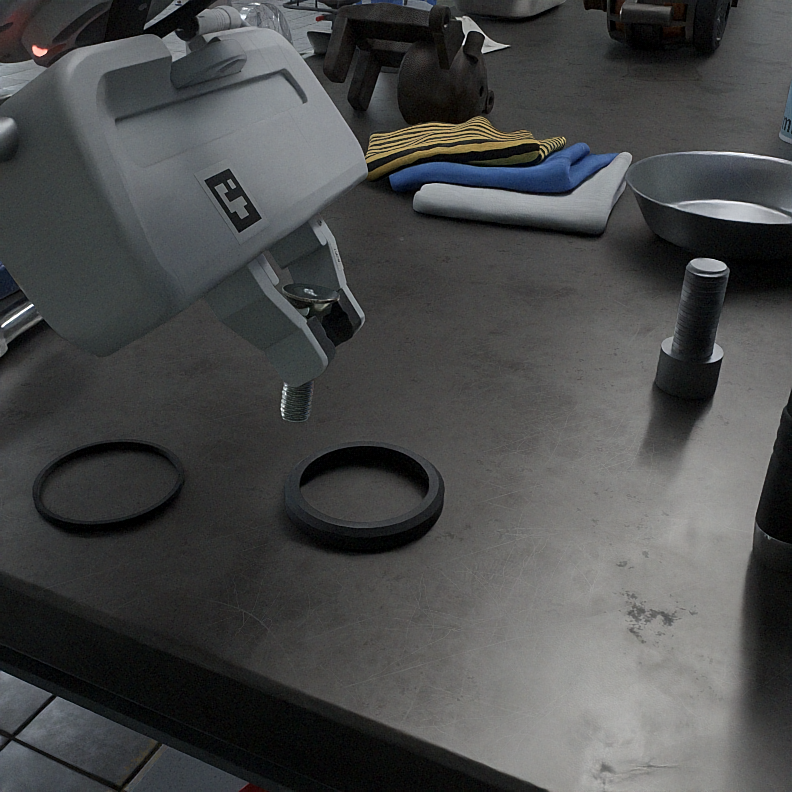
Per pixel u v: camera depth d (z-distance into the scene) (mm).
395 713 303
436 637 332
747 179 699
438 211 686
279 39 398
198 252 280
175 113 307
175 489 398
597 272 610
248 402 465
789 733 299
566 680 316
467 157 722
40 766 1349
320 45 1164
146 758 1366
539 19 1423
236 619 338
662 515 394
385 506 396
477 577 359
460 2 1399
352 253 630
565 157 718
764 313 562
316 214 377
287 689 312
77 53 257
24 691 1465
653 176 689
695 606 348
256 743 330
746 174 699
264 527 383
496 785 285
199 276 276
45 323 535
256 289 319
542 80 1076
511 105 976
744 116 953
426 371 495
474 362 504
